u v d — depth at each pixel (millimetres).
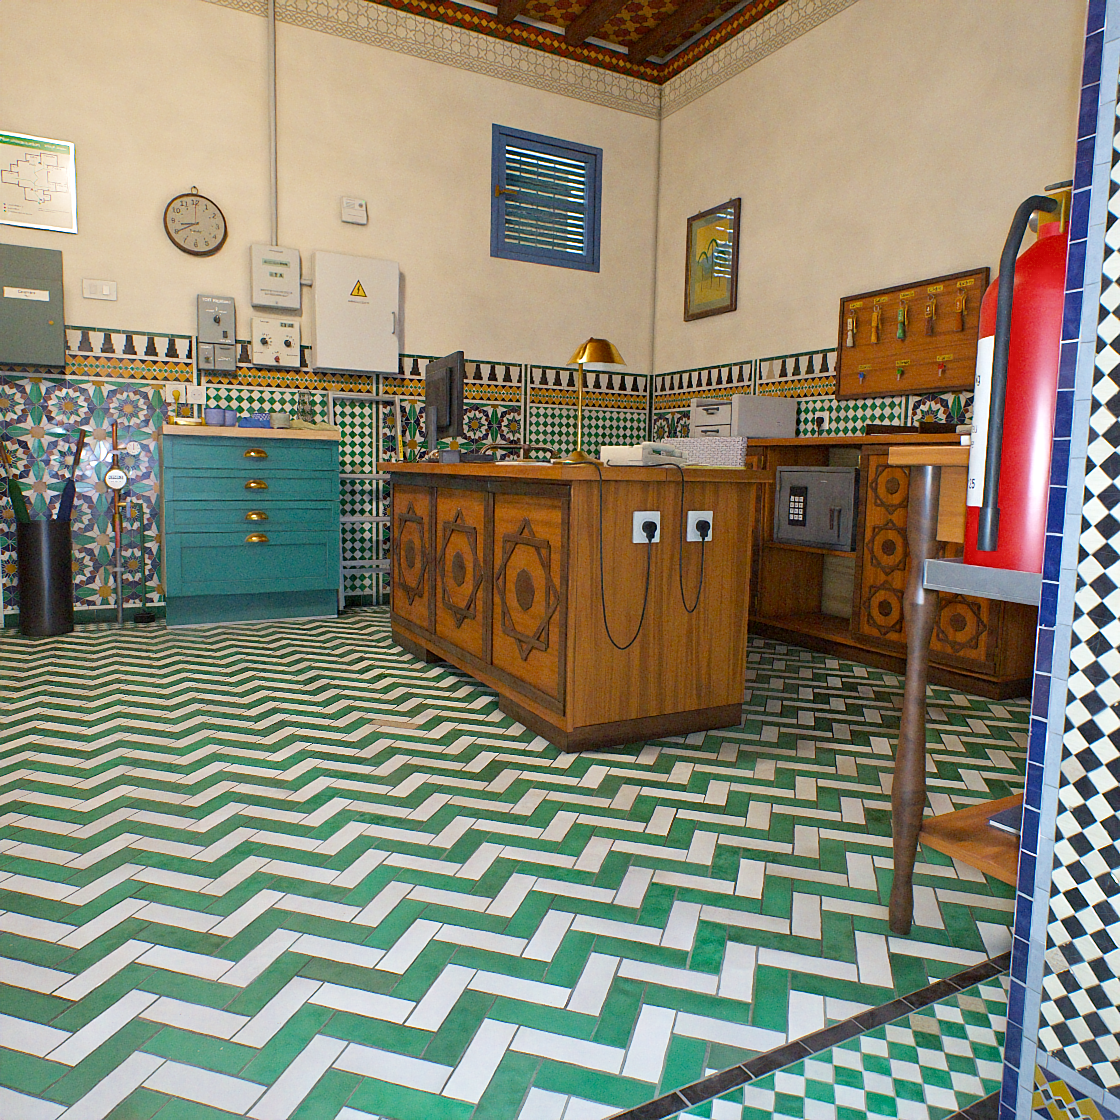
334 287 4101
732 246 4429
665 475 2225
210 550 3719
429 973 1242
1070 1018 876
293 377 4142
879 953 1318
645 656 2289
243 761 2099
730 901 1467
